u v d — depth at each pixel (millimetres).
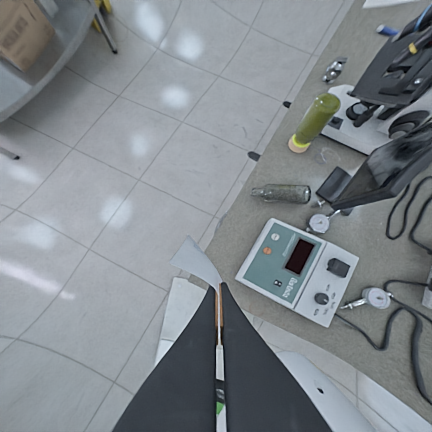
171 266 1419
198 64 1861
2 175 1537
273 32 1963
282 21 1984
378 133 660
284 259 553
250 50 1918
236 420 61
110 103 1727
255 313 570
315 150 701
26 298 1340
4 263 1389
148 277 1397
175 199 1536
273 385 69
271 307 575
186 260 138
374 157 563
